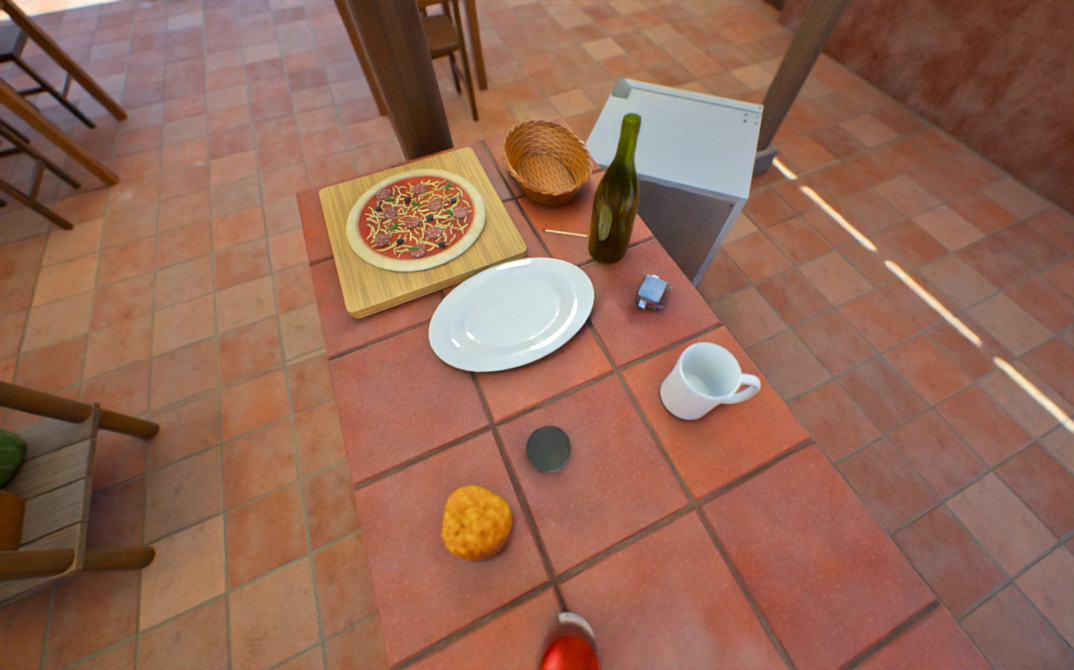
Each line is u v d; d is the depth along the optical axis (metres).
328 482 1.466
